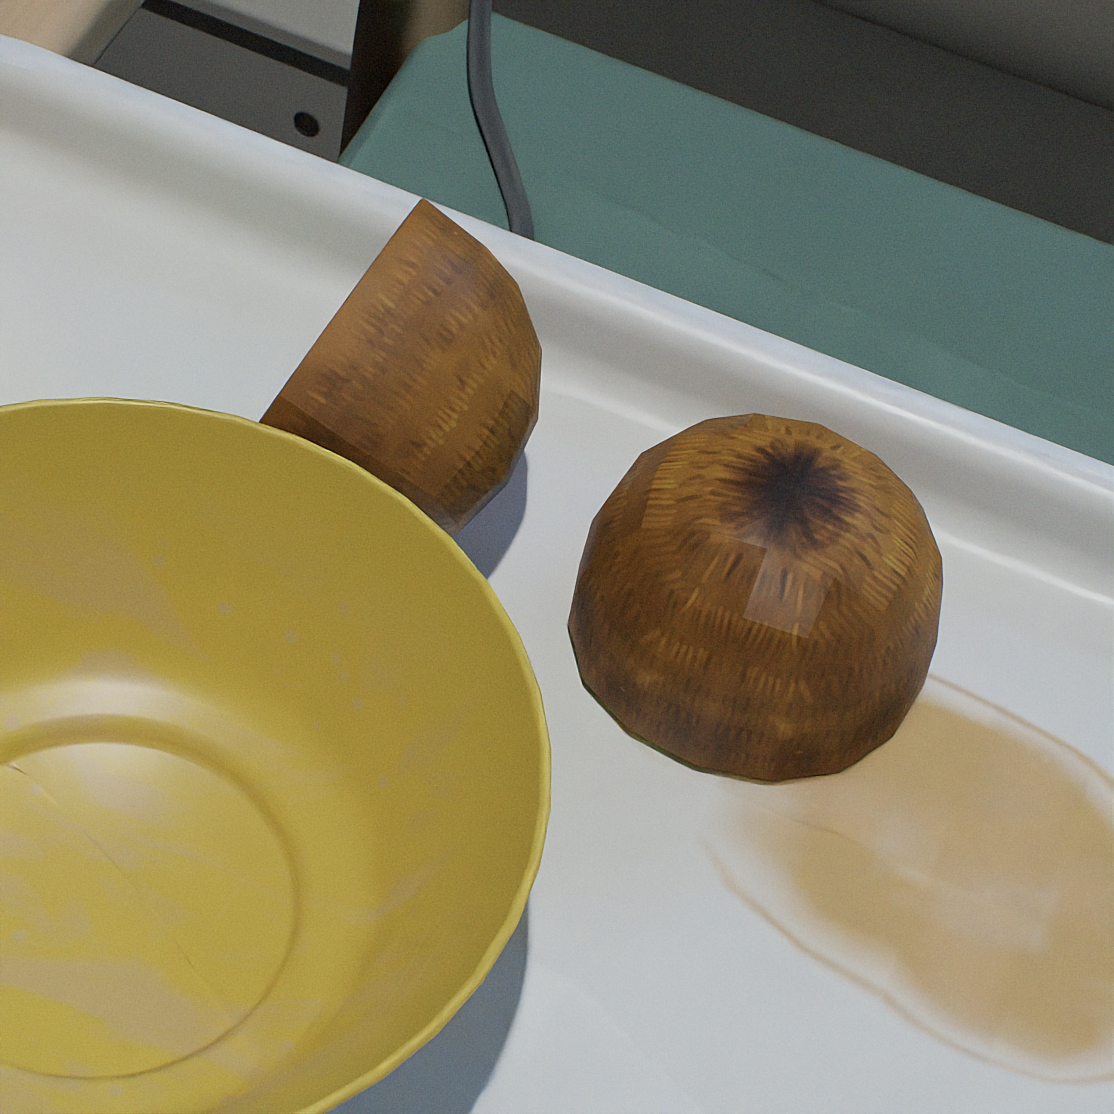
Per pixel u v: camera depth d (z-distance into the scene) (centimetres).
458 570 40.1
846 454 43.4
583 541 45.9
